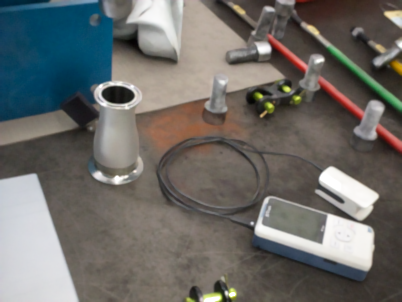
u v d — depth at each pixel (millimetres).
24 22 631
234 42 923
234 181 674
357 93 861
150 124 736
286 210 604
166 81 811
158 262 568
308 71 804
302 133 766
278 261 590
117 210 614
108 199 625
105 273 550
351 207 647
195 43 904
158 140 714
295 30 991
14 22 626
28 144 676
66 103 677
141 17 788
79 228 588
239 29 968
